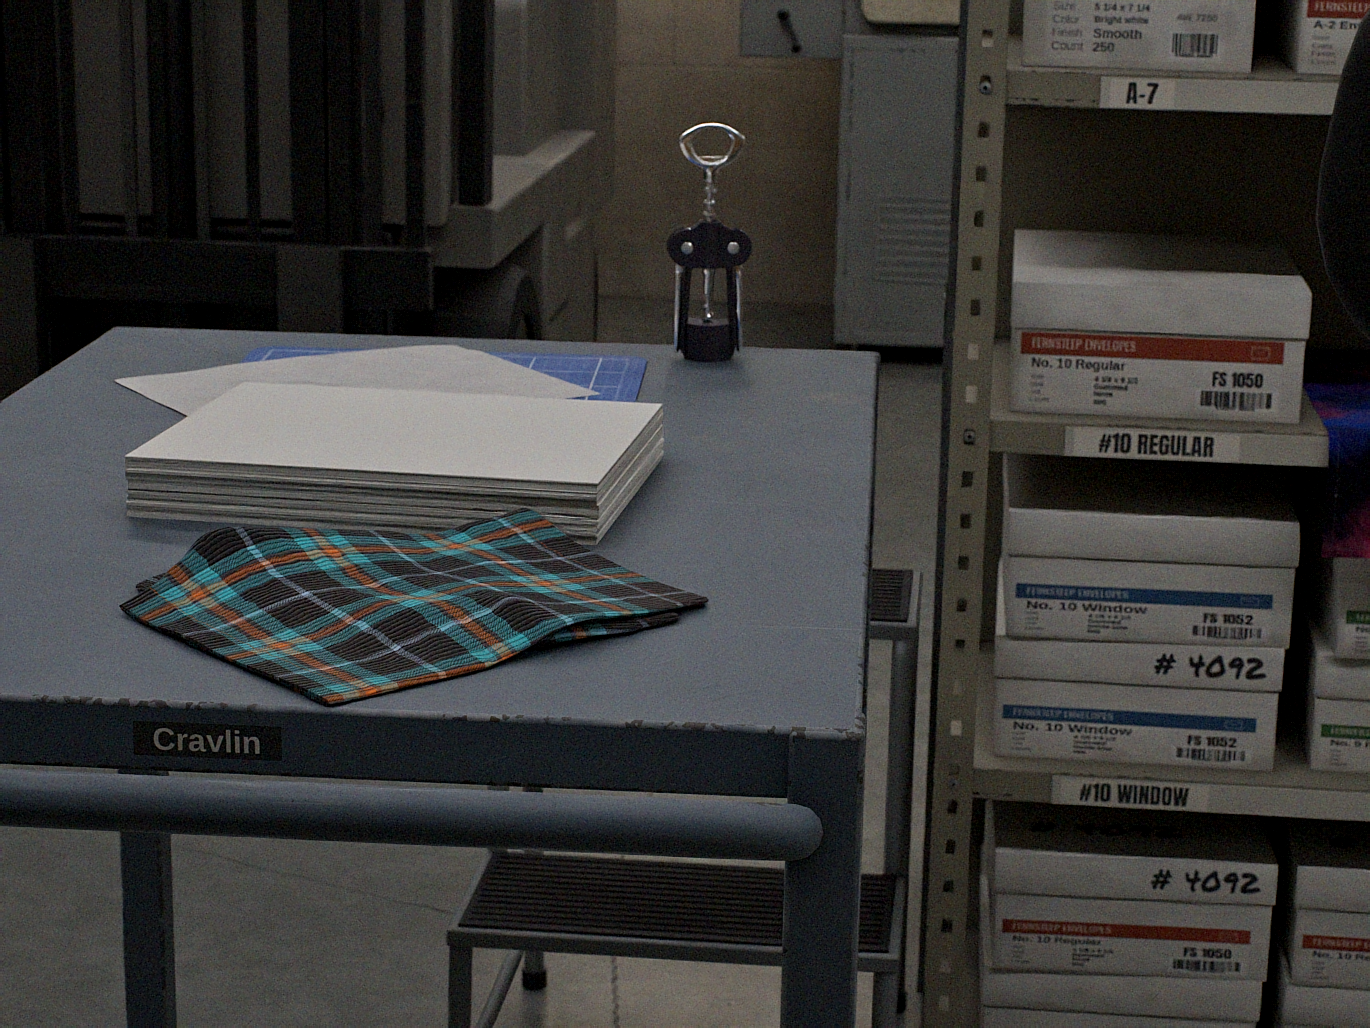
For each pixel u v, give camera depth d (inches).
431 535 59.05
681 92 274.50
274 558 55.51
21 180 172.67
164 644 52.67
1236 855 96.96
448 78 174.76
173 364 78.90
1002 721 96.13
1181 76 88.55
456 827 45.64
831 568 58.90
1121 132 104.40
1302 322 91.29
